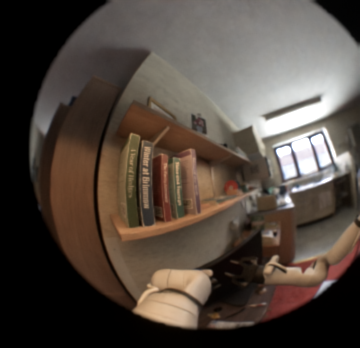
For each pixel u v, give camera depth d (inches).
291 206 37.12
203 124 23.60
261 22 15.34
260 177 49.56
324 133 75.44
